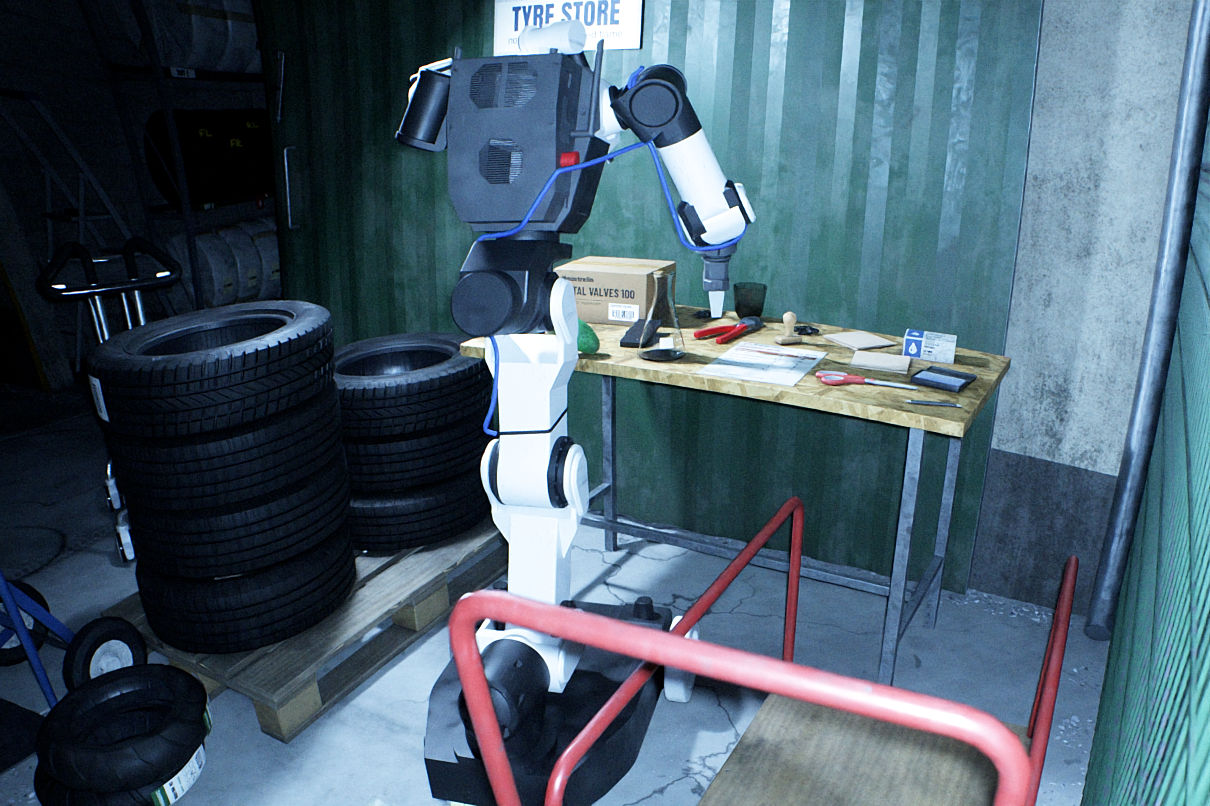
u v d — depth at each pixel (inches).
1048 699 50.68
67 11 173.74
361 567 96.73
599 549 115.62
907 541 79.45
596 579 109.18
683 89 58.74
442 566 97.95
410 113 58.64
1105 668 99.76
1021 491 105.07
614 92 58.07
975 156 86.68
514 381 67.18
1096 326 93.41
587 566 111.73
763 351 84.79
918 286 94.95
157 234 194.47
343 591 88.81
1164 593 50.31
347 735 81.25
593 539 117.83
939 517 97.99
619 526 101.51
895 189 91.24
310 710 81.36
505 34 95.65
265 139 199.53
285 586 80.49
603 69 94.36
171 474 70.95
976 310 94.25
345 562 88.95
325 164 112.83
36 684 81.99
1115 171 84.94
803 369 80.44
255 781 74.24
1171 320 86.93
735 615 104.29
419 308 118.90
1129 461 95.29
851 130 89.30
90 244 187.02
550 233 61.66
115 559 106.29
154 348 80.28
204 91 202.22
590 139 57.68
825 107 89.34
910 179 90.10
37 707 78.82
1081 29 79.03
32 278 159.78
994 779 71.18
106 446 141.53
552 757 71.27
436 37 98.55
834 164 92.08
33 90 170.97
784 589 109.93
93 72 179.28
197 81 199.89
